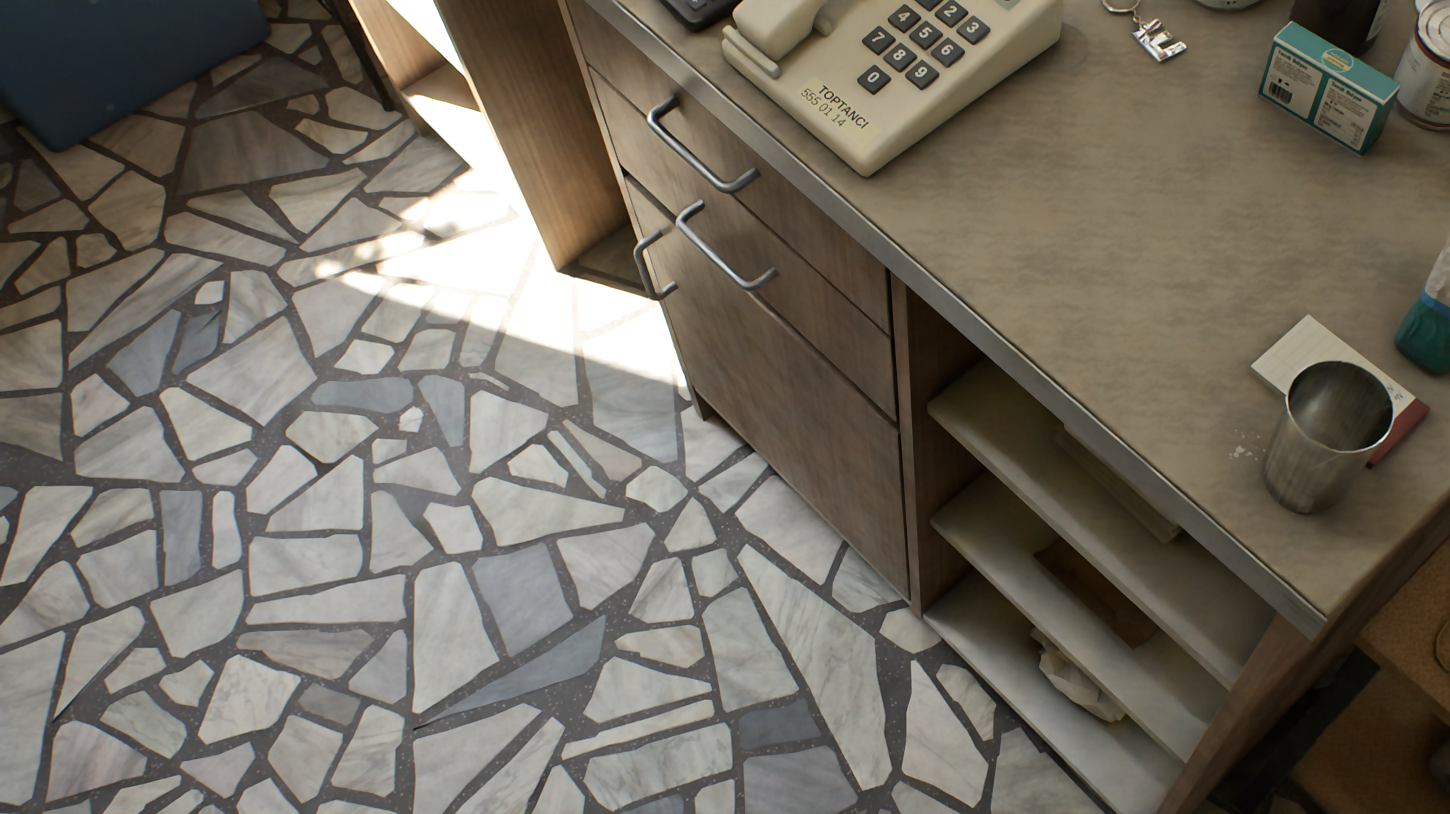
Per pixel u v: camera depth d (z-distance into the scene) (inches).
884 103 39.15
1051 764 66.25
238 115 86.28
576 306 79.34
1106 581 54.16
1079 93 40.93
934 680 68.34
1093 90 40.99
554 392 76.40
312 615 69.68
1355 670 46.61
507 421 75.44
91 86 82.90
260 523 72.25
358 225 82.06
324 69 88.34
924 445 50.93
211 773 65.62
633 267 80.73
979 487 57.51
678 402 76.20
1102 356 36.29
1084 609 54.83
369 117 86.31
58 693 67.55
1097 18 42.49
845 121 39.03
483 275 80.33
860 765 66.13
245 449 74.41
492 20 64.56
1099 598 53.75
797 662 68.69
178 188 83.32
